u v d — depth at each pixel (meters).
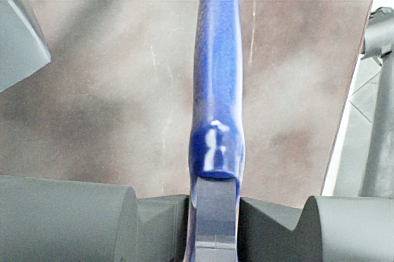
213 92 0.228
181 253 0.209
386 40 1.365
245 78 0.385
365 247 0.139
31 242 0.139
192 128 0.222
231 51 0.241
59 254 0.139
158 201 0.196
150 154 0.392
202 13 0.255
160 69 0.371
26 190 0.143
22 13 0.204
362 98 1.491
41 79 0.357
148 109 0.379
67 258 0.139
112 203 0.142
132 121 0.380
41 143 0.373
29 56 0.208
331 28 0.384
